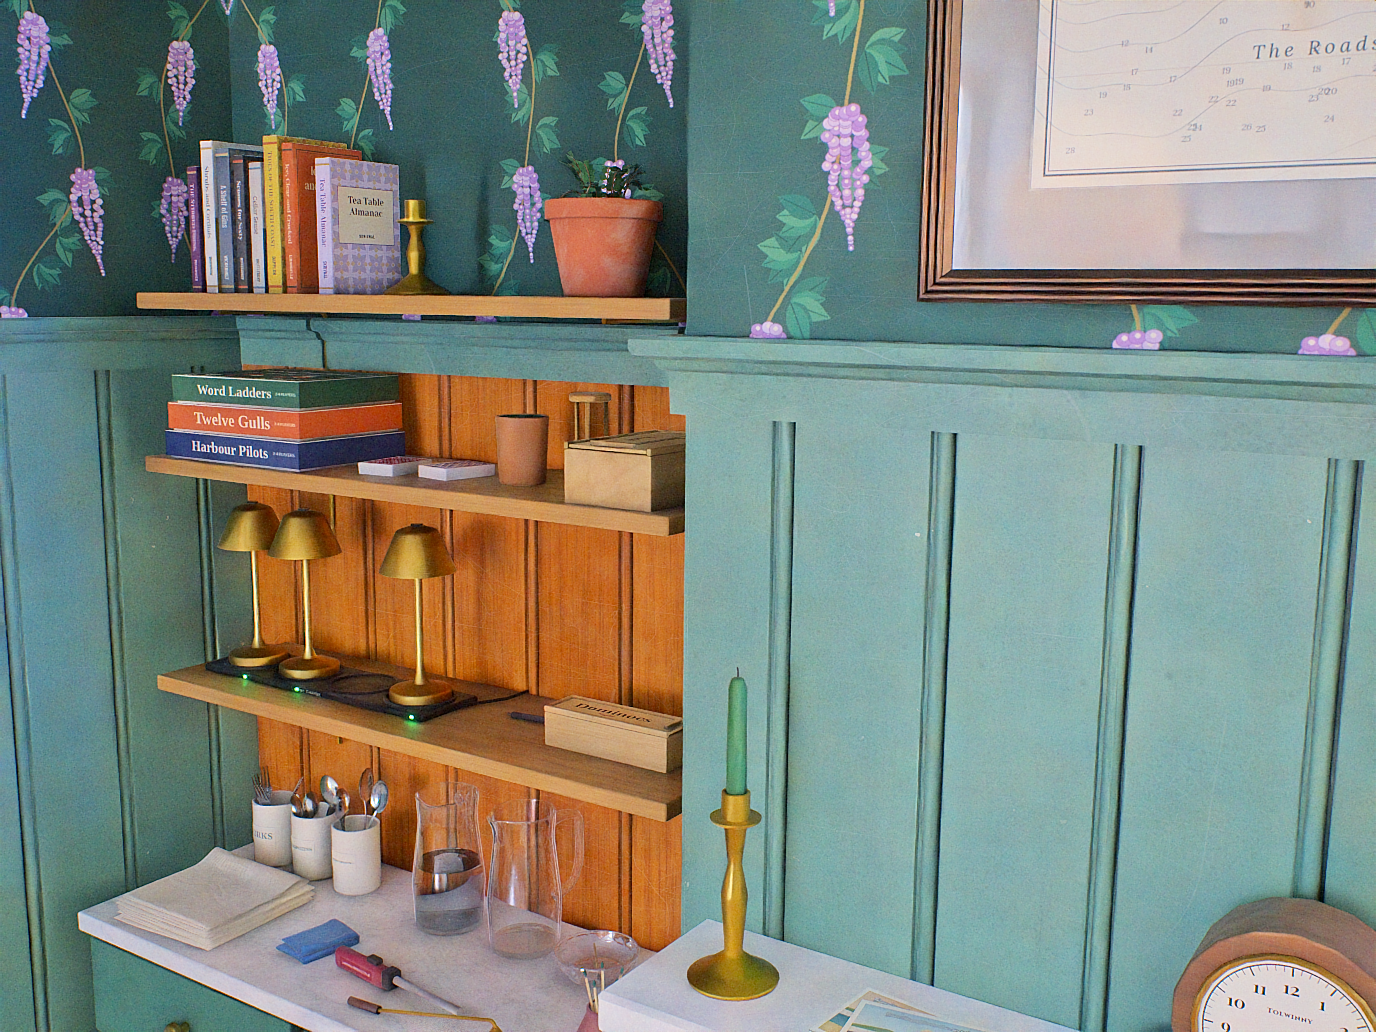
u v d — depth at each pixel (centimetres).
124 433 217.9
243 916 203.1
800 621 140.1
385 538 221.8
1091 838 126.2
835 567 137.1
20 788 209.2
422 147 206.5
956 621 130.6
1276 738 115.8
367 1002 181.0
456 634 215.9
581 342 191.6
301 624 236.1
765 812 145.7
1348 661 111.9
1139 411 117.3
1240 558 115.5
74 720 215.3
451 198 204.6
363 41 210.3
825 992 135.7
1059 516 123.7
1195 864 121.0
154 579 225.1
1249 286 110.1
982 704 130.2
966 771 132.0
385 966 187.1
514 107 195.9
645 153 184.6
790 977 138.6
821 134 131.7
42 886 213.4
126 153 213.3
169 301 202.8
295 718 199.3
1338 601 111.9
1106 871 125.8
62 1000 218.2
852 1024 129.1
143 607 223.9
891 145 127.9
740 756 133.5
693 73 138.7
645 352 141.2
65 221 205.9
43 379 205.5
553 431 199.8
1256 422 112.2
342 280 195.0
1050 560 124.7
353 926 205.3
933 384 127.3
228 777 241.7
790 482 139.2
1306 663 113.7
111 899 213.4
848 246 131.7
